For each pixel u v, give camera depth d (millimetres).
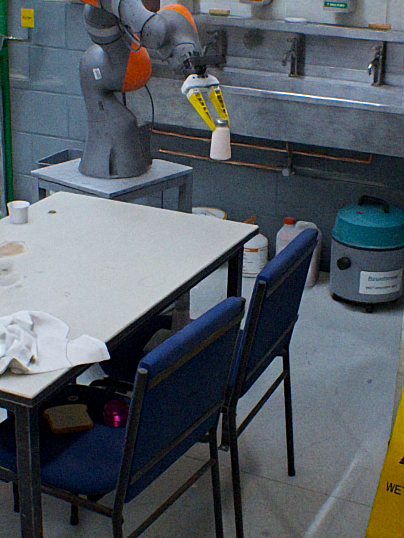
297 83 4383
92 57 3366
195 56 2770
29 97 5130
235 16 4525
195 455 3221
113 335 2312
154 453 2199
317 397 3601
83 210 3137
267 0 4372
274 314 2649
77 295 2515
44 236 2908
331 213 4627
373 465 3193
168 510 2939
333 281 4345
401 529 2784
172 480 3085
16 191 5354
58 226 2992
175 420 2238
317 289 4536
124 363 2763
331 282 4370
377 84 4275
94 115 3431
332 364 3847
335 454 3249
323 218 4652
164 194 4972
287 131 4151
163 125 4852
